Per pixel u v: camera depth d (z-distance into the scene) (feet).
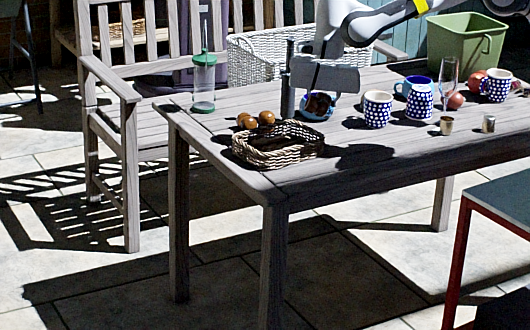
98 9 11.986
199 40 12.809
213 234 12.229
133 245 11.664
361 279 11.367
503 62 19.188
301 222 12.617
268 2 17.682
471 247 12.162
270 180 8.298
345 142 9.135
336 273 11.474
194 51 12.813
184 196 10.201
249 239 12.148
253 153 8.445
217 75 14.751
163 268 11.422
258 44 12.911
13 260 11.413
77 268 11.325
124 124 10.951
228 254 11.784
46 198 12.967
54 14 17.321
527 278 11.494
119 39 16.816
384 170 8.559
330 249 11.998
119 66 12.313
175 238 10.367
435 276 11.482
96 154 12.520
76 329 10.171
